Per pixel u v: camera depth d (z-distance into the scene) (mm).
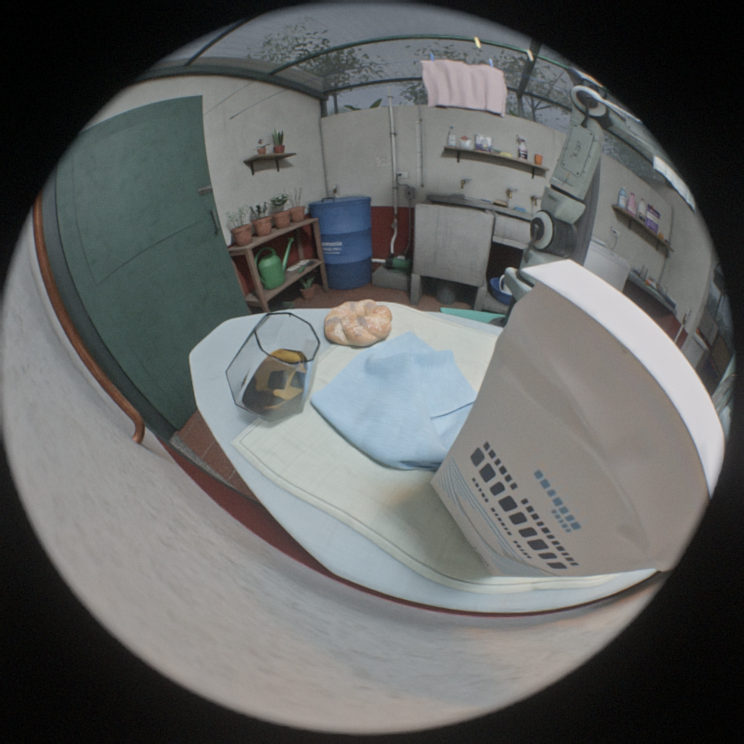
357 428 193
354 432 192
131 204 492
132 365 806
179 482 175
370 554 133
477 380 243
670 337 739
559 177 180
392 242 2116
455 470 116
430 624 93
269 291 1641
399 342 295
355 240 1937
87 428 63
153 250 745
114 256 537
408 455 167
